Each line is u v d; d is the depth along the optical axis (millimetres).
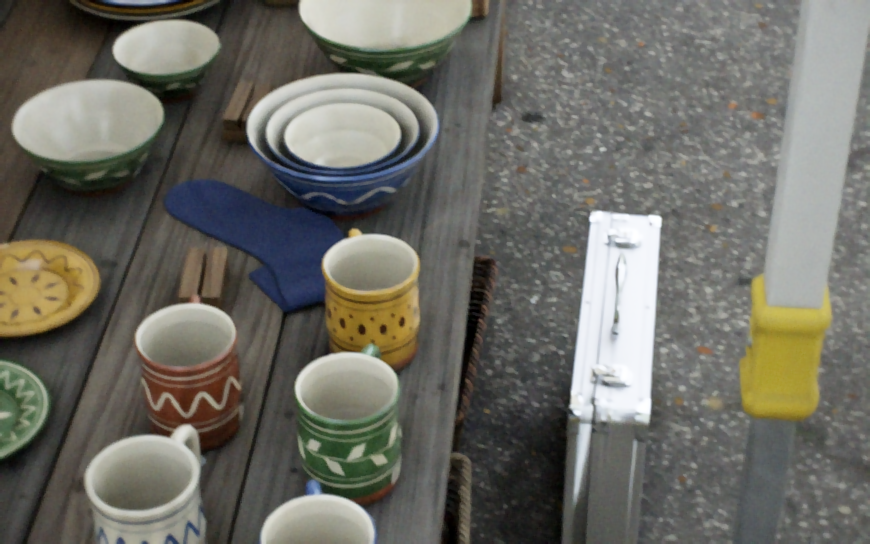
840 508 2377
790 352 1008
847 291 2761
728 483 2420
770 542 1116
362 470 1306
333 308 1426
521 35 3414
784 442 1062
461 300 1537
